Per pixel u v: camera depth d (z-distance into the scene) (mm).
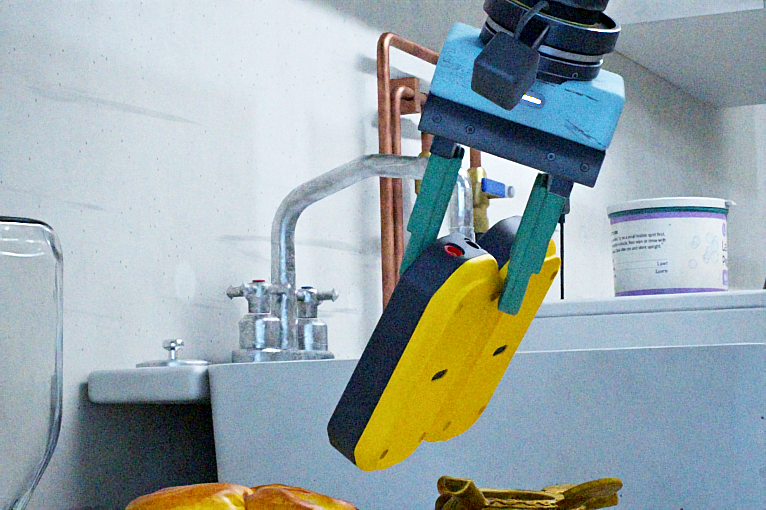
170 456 1843
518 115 964
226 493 1139
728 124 4065
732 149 4085
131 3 1826
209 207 1943
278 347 1892
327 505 1140
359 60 2311
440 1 2570
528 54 888
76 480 1691
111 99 1782
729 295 2202
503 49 889
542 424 1532
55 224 1684
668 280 2309
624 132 3342
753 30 3175
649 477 1496
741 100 3857
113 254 1769
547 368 1531
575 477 1520
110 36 1788
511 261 1001
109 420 1746
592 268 3125
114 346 1761
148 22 1854
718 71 3534
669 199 2313
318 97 2198
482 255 1003
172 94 1888
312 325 1983
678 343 2222
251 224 2026
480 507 1168
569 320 2277
